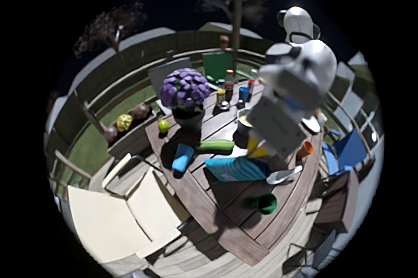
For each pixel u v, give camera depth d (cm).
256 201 24.6
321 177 89.9
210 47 390.1
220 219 27.1
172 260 42.4
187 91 27.4
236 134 48.2
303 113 11.9
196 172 37.5
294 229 57.4
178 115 41.6
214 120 53.7
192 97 28.4
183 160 35.1
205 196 32.2
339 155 60.1
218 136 47.5
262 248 17.8
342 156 53.9
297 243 41.6
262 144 17.6
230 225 25.6
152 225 43.3
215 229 24.8
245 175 24.1
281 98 13.8
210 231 24.3
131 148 103.0
